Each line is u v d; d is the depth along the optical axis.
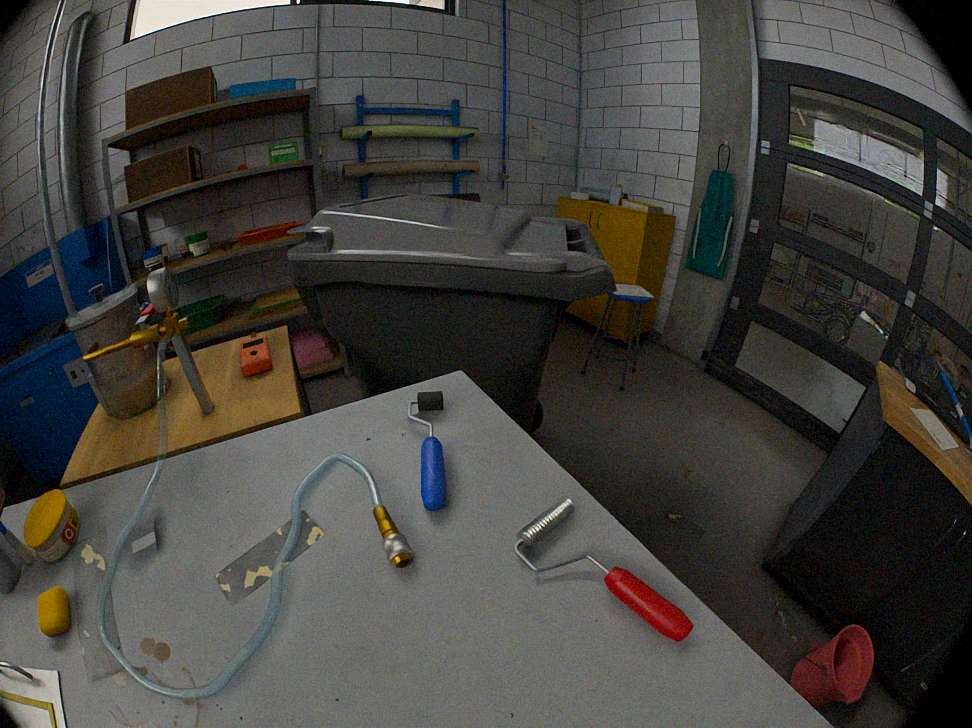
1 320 0.752
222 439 0.460
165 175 1.123
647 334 2.682
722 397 1.979
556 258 0.669
